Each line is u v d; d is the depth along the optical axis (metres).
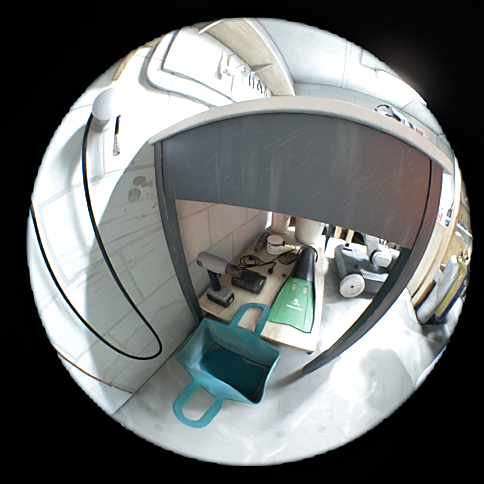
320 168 0.169
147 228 0.363
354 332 0.251
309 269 0.791
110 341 0.227
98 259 0.222
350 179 0.155
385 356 0.380
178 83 0.227
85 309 0.167
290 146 0.173
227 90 0.407
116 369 0.206
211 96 0.375
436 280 0.367
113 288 0.269
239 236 0.968
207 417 0.170
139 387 0.275
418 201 0.102
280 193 0.212
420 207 0.102
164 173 0.305
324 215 0.195
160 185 0.323
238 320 0.506
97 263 0.220
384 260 0.806
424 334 0.302
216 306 0.607
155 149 0.278
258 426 0.225
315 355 0.544
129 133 0.204
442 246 0.348
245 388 0.411
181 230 0.500
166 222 0.374
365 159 0.131
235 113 0.166
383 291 0.198
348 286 0.856
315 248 1.091
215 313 0.572
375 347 0.470
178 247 0.431
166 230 0.391
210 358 0.539
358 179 0.149
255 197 0.233
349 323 0.683
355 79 0.635
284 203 0.216
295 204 0.209
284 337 0.476
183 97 0.280
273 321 0.540
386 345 0.443
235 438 0.158
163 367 0.436
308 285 0.726
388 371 0.278
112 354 0.217
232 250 0.926
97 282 0.218
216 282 0.584
